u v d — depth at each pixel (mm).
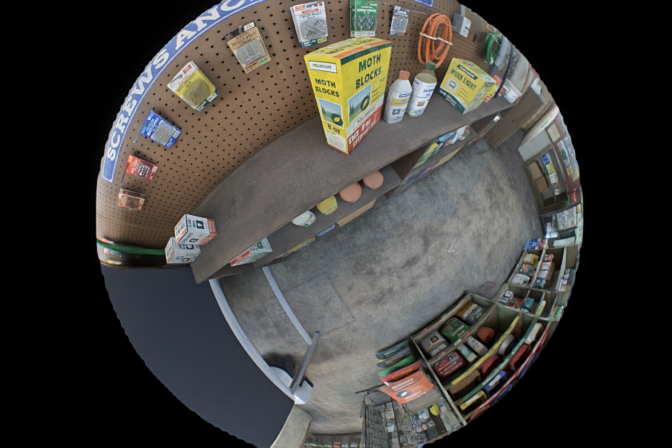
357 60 130
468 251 1057
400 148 348
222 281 1243
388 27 143
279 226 349
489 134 1144
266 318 1131
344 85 158
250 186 372
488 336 412
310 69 147
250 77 181
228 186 384
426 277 1073
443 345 645
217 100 177
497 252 989
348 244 1198
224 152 314
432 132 350
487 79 164
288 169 367
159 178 186
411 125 360
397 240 1162
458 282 1016
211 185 374
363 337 1024
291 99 297
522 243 916
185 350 142
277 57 168
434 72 336
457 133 642
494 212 1075
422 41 183
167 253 241
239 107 232
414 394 418
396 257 1137
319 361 996
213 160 306
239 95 204
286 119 352
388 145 352
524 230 938
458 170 1211
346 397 833
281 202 351
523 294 524
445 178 1211
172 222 331
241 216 358
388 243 1166
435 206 1176
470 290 974
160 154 149
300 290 1161
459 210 1140
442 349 616
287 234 748
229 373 222
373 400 780
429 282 1060
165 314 161
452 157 1121
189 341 186
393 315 1041
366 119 295
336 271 1166
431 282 1058
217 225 364
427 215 1171
